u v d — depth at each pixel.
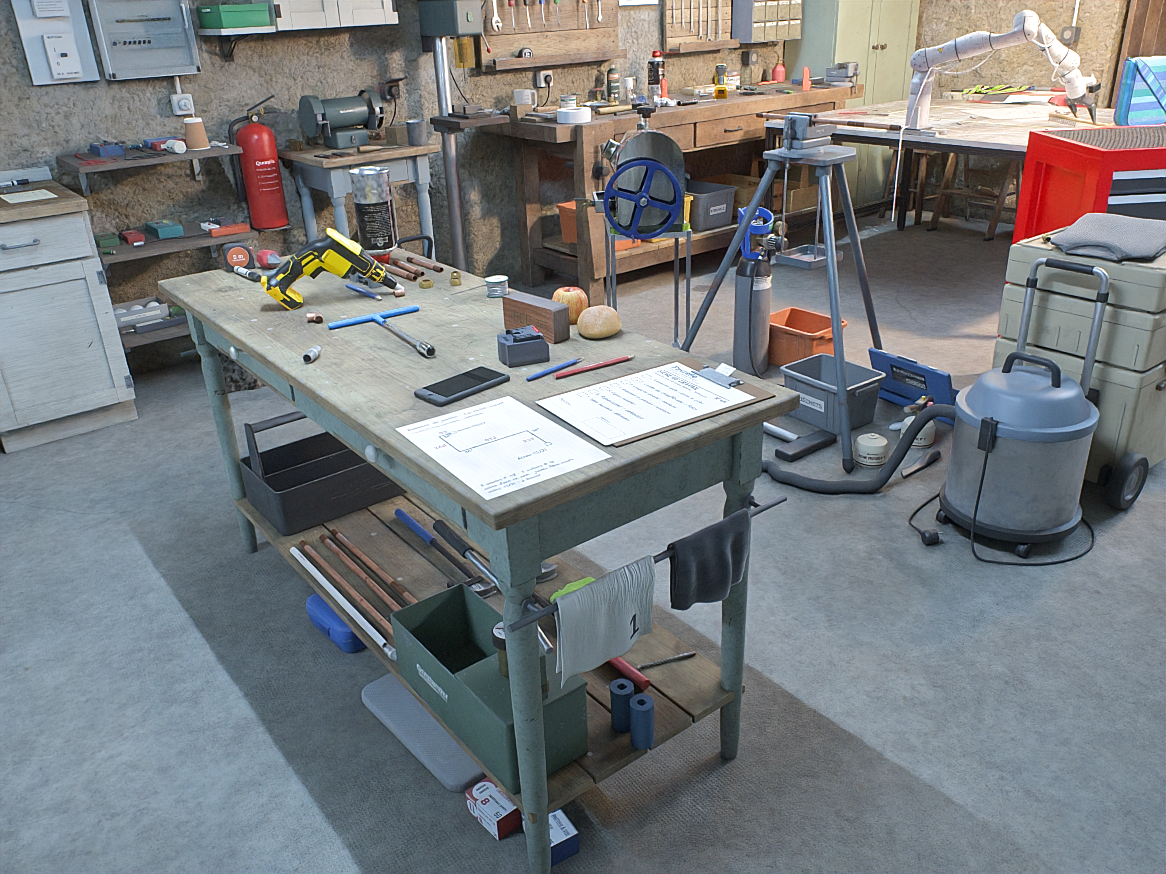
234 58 3.927
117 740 2.033
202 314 2.132
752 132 4.992
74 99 3.629
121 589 2.566
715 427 1.465
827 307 4.541
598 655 1.452
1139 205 2.979
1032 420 2.399
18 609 2.499
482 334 1.908
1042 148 3.244
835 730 1.972
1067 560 2.499
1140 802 1.769
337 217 3.952
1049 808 1.765
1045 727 1.955
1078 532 2.629
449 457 1.400
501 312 2.036
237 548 2.736
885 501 2.829
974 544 2.595
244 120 3.930
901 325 4.261
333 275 2.371
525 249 4.987
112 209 3.830
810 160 2.953
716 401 1.540
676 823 1.769
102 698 2.160
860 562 2.538
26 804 1.878
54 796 1.894
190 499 3.023
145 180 3.870
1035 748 1.903
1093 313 2.655
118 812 1.849
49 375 3.357
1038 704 2.017
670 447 1.414
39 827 1.823
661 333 4.297
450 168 4.519
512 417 1.524
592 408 1.535
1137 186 2.953
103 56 3.592
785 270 5.159
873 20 5.650
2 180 3.546
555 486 1.305
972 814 1.760
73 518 2.940
